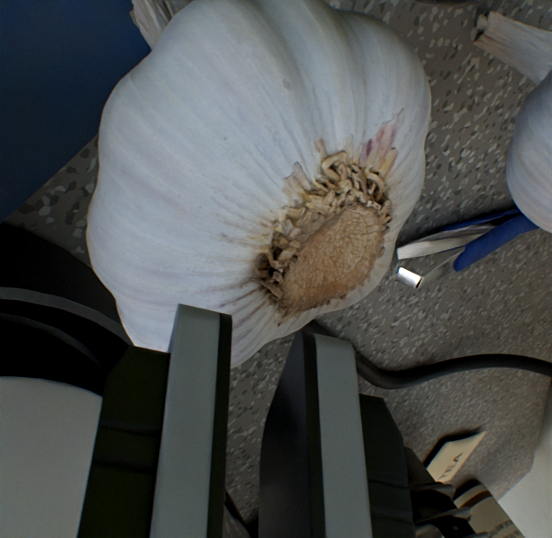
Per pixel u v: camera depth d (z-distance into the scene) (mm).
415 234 306
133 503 79
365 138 118
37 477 150
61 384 175
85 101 173
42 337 181
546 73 230
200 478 78
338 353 96
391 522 86
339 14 125
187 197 112
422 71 127
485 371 459
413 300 342
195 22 115
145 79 118
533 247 388
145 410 87
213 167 111
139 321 126
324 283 126
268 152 111
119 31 167
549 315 468
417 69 125
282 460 96
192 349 89
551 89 204
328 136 114
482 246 315
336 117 115
